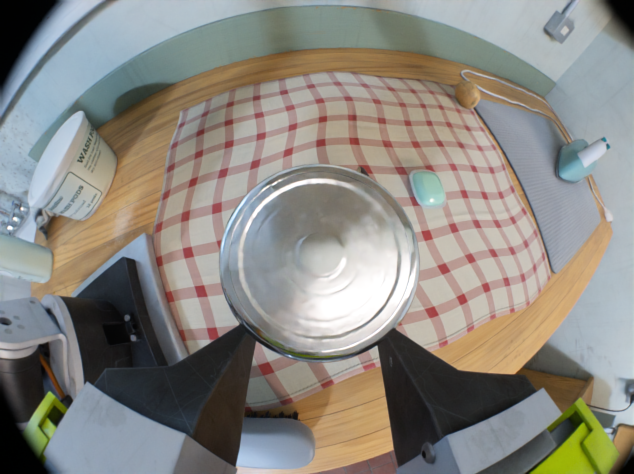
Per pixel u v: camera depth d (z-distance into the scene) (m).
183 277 0.169
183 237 0.178
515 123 0.288
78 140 0.104
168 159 0.199
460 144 0.245
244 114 0.224
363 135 0.228
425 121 0.249
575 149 0.238
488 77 0.338
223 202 0.192
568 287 0.210
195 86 0.240
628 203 0.217
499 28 0.224
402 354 0.061
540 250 0.217
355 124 0.232
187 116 0.219
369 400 0.157
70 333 0.058
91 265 0.154
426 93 0.271
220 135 0.213
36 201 0.070
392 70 0.282
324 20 0.226
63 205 0.113
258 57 0.267
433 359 0.057
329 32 0.252
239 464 0.098
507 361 0.174
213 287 0.170
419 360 0.057
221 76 0.248
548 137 0.310
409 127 0.241
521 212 0.229
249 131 0.217
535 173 0.254
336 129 0.227
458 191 0.222
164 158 0.201
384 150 0.225
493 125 0.268
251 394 0.148
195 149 0.205
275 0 0.179
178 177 0.194
